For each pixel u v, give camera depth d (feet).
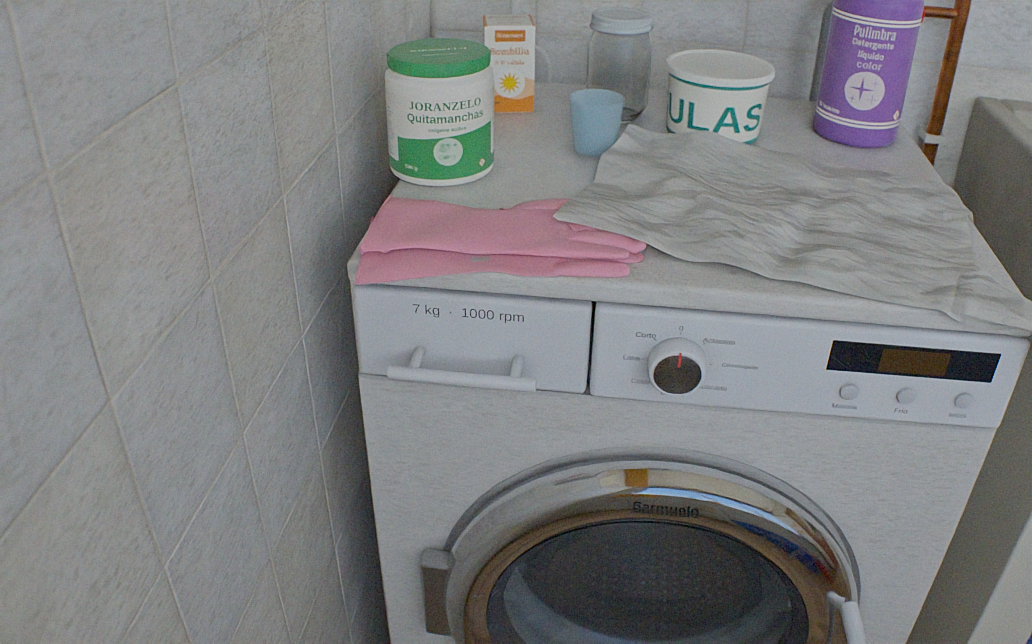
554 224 2.607
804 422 2.573
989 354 2.347
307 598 2.971
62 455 1.507
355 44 3.015
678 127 3.344
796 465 2.663
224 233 2.128
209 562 2.164
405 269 2.426
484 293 2.508
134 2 1.607
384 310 2.551
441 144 2.850
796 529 2.638
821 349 2.417
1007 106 3.818
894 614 2.961
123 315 1.689
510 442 2.767
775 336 2.416
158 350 1.843
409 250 2.512
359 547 3.617
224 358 2.187
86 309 1.558
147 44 1.675
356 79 3.068
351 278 2.518
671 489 2.609
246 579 2.415
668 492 2.609
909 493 2.663
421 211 2.683
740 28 3.944
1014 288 2.412
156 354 1.835
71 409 1.528
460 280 2.469
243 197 2.221
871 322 2.361
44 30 1.347
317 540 3.048
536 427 2.720
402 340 2.599
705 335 2.446
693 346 2.436
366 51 3.152
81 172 1.502
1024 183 3.365
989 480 3.547
